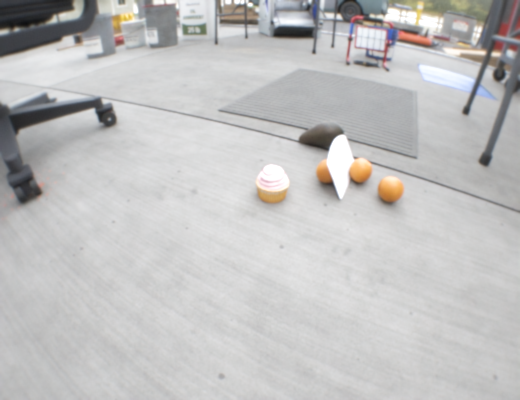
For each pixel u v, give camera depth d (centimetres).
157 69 140.7
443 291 35.4
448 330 30.5
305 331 31.5
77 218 45.6
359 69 148.6
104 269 37.2
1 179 55.0
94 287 34.6
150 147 67.2
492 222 47.3
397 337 30.4
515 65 53.0
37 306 30.7
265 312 33.6
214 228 45.4
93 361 26.3
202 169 59.3
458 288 35.6
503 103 57.9
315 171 59.8
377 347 29.5
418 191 55.0
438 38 528.0
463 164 65.5
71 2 56.6
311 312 33.7
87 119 84.2
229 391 25.5
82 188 52.9
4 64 263.1
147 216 47.0
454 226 46.5
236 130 75.2
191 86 110.3
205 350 29.1
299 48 200.4
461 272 38.0
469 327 30.4
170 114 84.9
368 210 49.9
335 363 28.2
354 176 54.9
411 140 73.3
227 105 89.5
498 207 51.2
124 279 36.2
